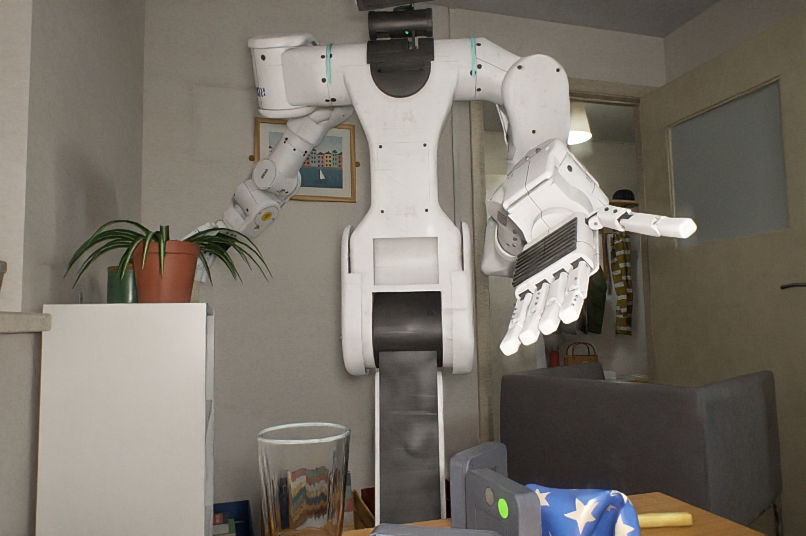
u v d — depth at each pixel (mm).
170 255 1087
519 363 4070
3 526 854
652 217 472
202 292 2186
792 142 2051
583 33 2785
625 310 4381
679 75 2816
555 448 1881
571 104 3559
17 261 925
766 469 1864
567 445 1849
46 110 1042
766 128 2169
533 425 1949
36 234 992
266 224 1417
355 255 959
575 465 1825
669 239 2623
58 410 976
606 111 3963
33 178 975
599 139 4593
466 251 944
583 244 517
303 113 1036
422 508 891
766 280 2147
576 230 532
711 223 2415
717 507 1562
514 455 2003
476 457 478
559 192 581
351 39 2445
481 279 2500
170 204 2181
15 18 956
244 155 2275
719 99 2358
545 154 624
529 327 462
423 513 889
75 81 1235
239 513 2110
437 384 935
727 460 1634
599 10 2644
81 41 1282
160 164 2183
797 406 2028
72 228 1217
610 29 2823
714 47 2613
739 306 2261
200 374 1045
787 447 2063
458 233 951
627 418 1708
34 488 988
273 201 1380
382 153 950
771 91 2150
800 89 2023
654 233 465
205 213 2214
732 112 2317
